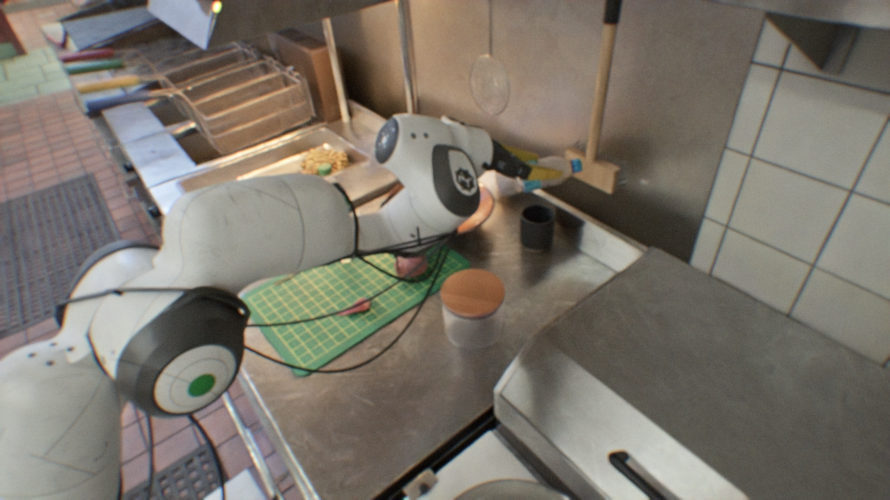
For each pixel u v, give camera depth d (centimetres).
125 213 313.2
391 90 177.5
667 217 107.0
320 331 103.1
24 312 249.0
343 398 90.5
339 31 189.6
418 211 70.5
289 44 176.7
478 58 121.4
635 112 102.2
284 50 183.1
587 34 103.2
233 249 47.0
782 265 91.9
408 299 108.6
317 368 95.9
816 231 84.6
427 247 75.9
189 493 171.0
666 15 88.6
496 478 76.1
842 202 79.6
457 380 91.9
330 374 94.9
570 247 118.9
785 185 85.4
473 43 132.3
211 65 203.5
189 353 42.0
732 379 66.7
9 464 41.6
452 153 70.4
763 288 96.9
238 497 93.9
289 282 115.5
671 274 82.9
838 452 58.2
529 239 115.1
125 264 48.3
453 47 139.6
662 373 68.2
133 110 201.7
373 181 146.4
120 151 246.0
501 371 92.8
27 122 439.8
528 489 66.4
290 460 86.6
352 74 196.4
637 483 57.3
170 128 185.9
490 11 111.8
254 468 177.0
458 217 69.3
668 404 64.5
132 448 186.3
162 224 241.4
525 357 75.2
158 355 40.9
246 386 99.4
